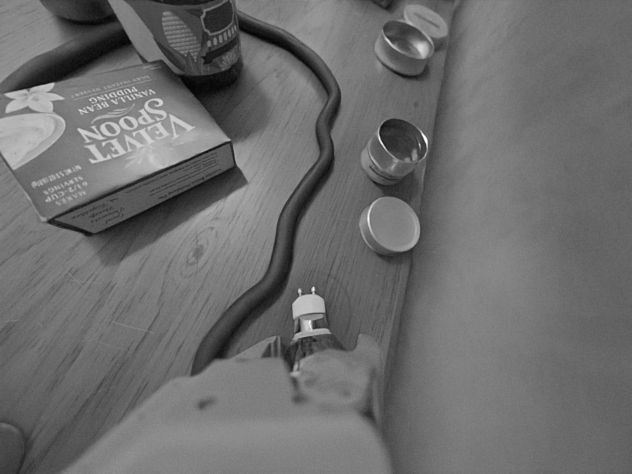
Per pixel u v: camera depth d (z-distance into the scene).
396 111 0.250
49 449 0.103
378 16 0.316
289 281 0.156
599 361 0.076
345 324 0.155
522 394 0.092
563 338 0.087
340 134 0.217
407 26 0.289
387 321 0.162
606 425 0.069
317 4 0.290
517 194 0.133
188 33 0.147
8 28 0.173
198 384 0.051
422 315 0.170
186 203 0.158
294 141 0.201
